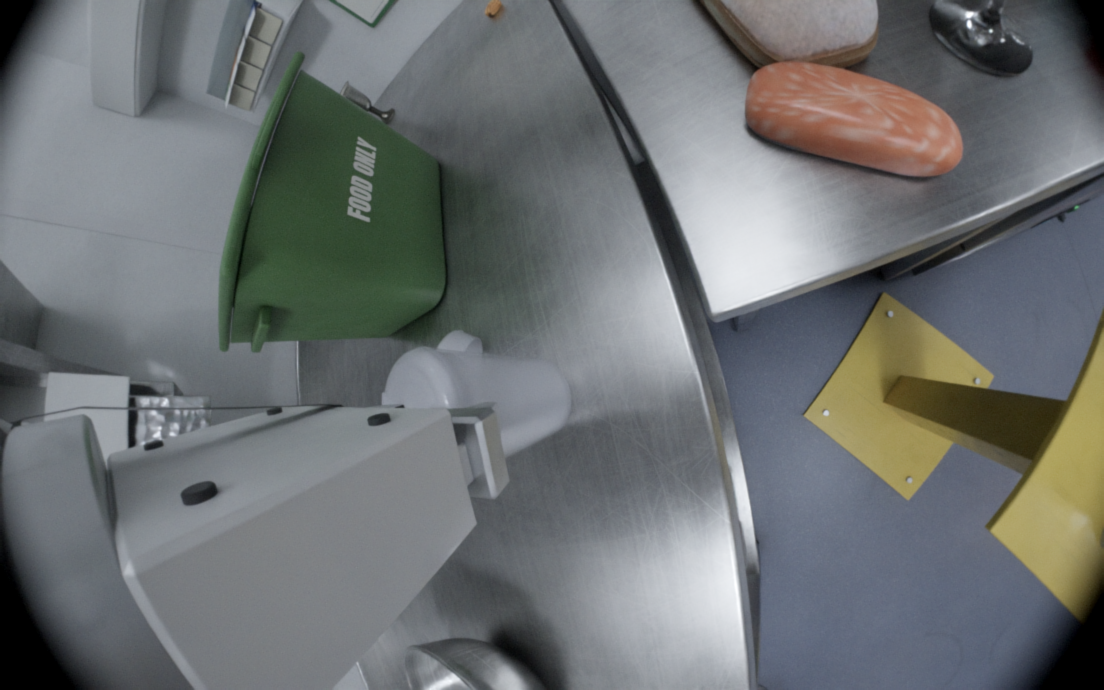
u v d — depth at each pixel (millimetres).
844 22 89
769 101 123
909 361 588
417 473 61
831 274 124
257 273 153
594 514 195
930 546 454
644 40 193
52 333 141
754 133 148
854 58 104
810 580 648
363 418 74
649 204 220
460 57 375
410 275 266
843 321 724
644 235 196
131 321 258
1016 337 385
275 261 161
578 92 240
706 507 156
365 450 51
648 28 192
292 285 178
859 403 664
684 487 165
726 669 124
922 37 82
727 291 154
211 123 403
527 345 242
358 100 429
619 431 193
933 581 413
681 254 848
